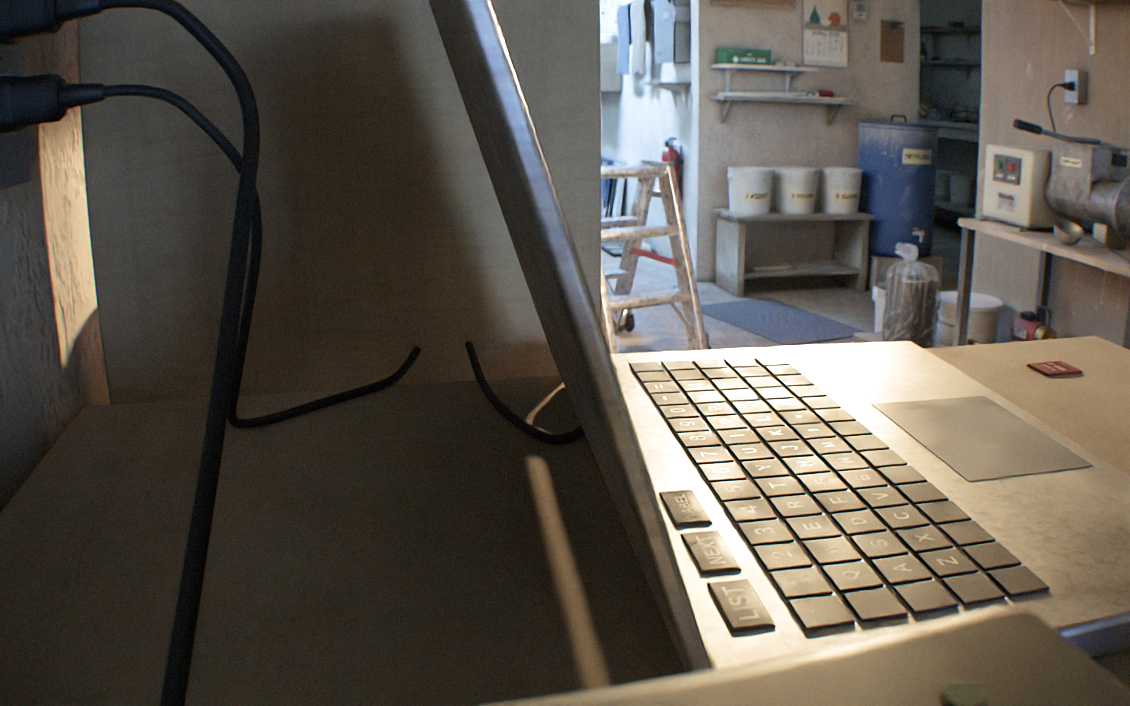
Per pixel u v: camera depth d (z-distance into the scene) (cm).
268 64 53.9
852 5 494.1
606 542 36.2
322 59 54.5
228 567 33.8
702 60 487.9
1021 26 314.4
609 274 395.3
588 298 20.6
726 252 494.3
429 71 56.0
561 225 20.0
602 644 29.3
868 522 33.1
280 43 53.7
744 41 489.2
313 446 45.9
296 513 38.5
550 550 35.6
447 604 31.7
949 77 748.0
